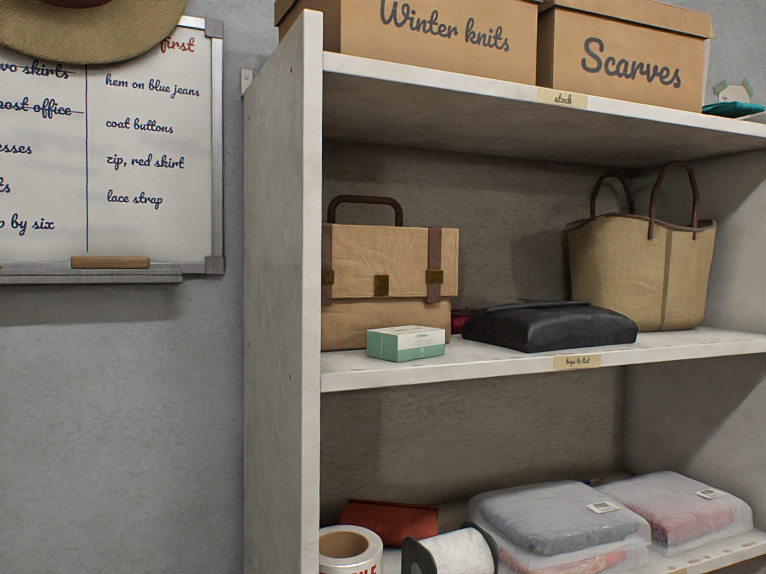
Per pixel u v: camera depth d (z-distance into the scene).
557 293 1.228
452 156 1.104
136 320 0.924
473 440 1.159
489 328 0.870
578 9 0.821
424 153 1.079
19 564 0.874
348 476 1.050
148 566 0.952
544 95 0.748
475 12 0.755
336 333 0.788
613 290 1.003
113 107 0.887
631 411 1.308
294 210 0.651
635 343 0.902
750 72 1.506
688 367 1.173
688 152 1.079
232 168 0.973
